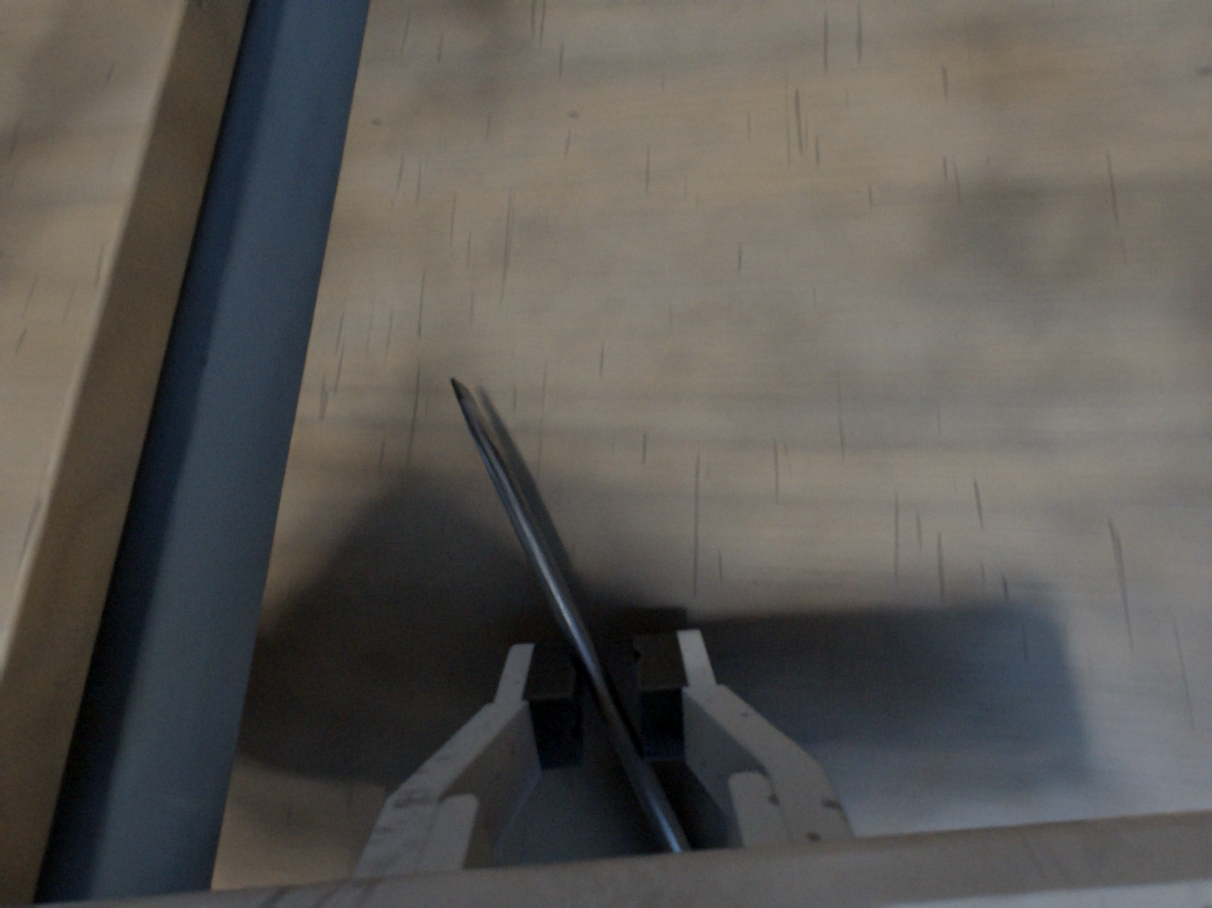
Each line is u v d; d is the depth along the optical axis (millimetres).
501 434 122
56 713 104
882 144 123
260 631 120
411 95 148
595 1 145
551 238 131
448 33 151
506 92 143
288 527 125
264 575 160
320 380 132
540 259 130
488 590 114
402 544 119
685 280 123
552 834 102
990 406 107
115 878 119
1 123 126
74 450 106
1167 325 105
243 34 145
